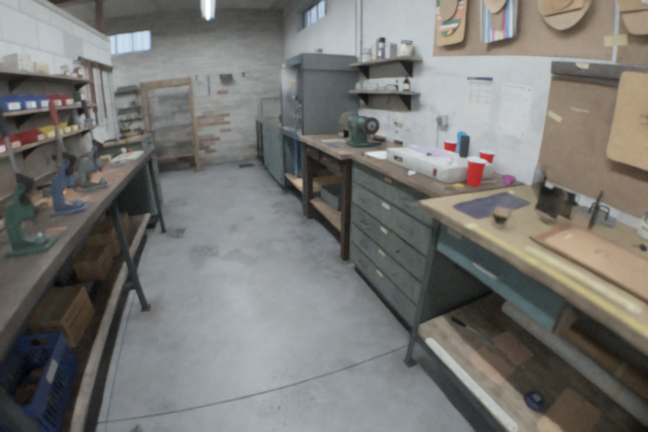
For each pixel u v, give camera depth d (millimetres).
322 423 1122
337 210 2724
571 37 958
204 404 1170
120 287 1598
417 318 1286
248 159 5893
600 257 666
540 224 894
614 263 632
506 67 1342
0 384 807
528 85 1249
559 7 910
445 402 1185
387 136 2590
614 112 876
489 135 1565
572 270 614
